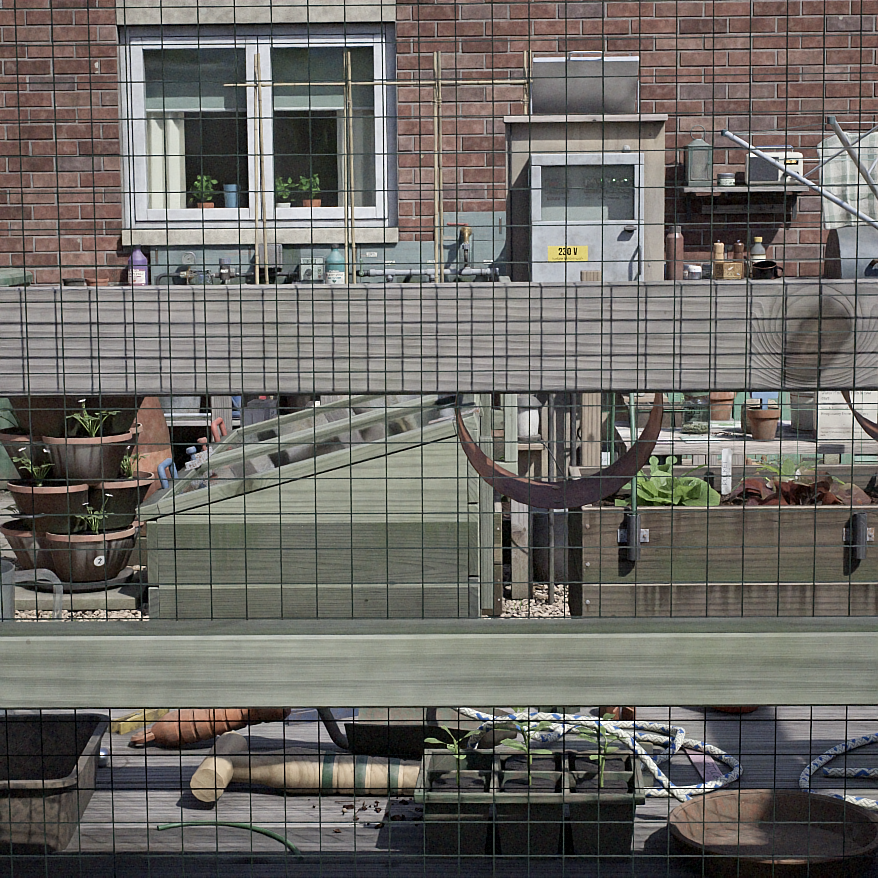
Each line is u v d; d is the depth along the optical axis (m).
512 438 3.001
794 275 8.817
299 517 2.923
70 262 8.886
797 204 8.777
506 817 1.290
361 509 2.919
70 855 1.190
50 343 1.190
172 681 1.126
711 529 2.926
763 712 1.665
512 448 3.003
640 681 1.119
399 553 2.927
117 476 6.095
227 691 1.126
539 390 1.186
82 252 8.883
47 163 8.831
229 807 1.417
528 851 1.182
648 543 2.931
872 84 8.701
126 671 1.125
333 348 1.186
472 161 8.786
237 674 1.124
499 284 1.180
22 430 6.048
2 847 1.318
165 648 1.123
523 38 8.711
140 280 8.763
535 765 1.354
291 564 2.933
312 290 1.141
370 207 8.871
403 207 8.820
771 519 2.922
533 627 1.136
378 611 2.939
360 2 8.704
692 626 1.134
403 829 1.363
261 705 1.126
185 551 2.934
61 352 1.190
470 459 1.267
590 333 1.140
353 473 2.913
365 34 8.807
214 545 2.932
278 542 2.929
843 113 8.723
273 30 8.791
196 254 8.848
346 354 1.186
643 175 5.646
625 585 2.940
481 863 1.297
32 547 5.973
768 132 8.743
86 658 1.125
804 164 8.756
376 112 8.815
